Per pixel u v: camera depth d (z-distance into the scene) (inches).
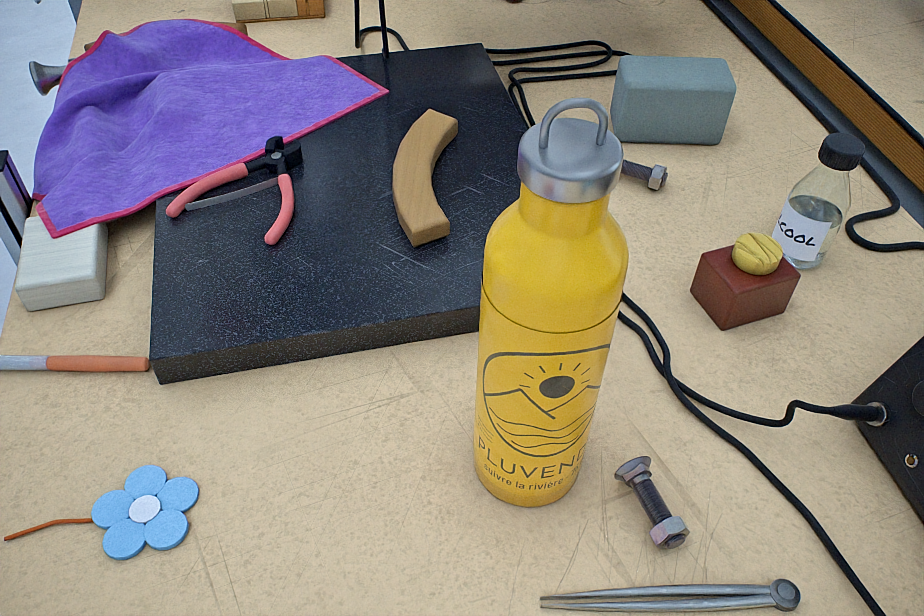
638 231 27.68
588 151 13.43
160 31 35.09
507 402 17.06
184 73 31.83
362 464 20.88
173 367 22.15
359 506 20.02
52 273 24.11
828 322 24.79
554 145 13.54
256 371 23.00
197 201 25.94
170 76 31.70
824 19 39.21
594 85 34.44
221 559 18.96
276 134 29.18
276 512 19.86
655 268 26.37
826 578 18.92
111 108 31.59
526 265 14.35
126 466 20.70
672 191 29.30
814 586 18.77
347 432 21.58
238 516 19.76
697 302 25.30
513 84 34.01
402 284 23.95
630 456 21.21
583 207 13.58
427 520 19.78
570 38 37.35
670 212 28.45
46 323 24.15
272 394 22.43
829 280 26.13
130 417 21.79
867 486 20.70
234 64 34.91
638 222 28.02
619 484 20.60
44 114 85.09
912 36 38.14
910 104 33.84
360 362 23.31
